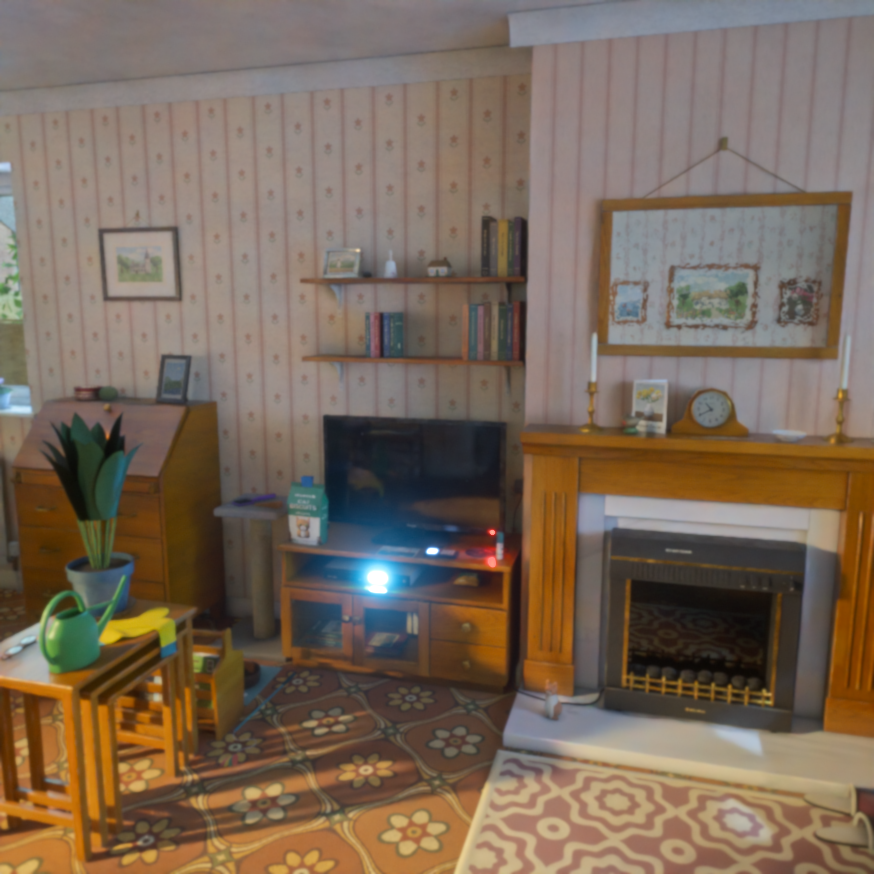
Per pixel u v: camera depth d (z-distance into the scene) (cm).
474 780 230.9
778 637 243.1
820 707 256.0
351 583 293.5
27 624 332.2
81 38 269.6
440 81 291.1
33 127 342.6
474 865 194.4
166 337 341.0
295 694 282.1
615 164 250.8
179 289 333.7
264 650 312.5
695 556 245.2
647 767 236.5
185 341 338.7
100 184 337.9
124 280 341.1
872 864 195.2
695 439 239.0
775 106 235.7
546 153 256.1
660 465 251.9
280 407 331.2
